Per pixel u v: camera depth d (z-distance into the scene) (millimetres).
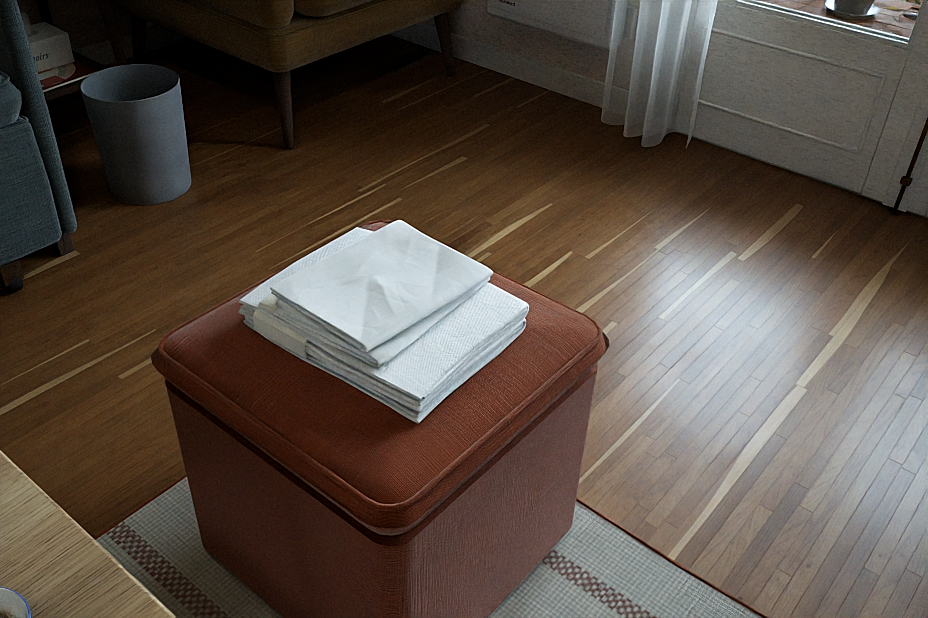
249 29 2132
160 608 730
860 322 1768
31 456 1425
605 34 2319
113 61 2703
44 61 2196
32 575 752
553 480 1167
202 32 2249
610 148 2340
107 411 1511
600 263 1909
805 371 1644
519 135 2386
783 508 1382
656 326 1739
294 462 935
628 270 1891
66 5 2529
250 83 2609
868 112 2065
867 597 1257
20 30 1560
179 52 2783
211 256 1890
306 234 1969
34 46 2162
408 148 2309
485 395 990
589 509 1366
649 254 1942
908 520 1370
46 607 728
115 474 1400
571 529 1334
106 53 2675
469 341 991
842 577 1283
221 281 1819
